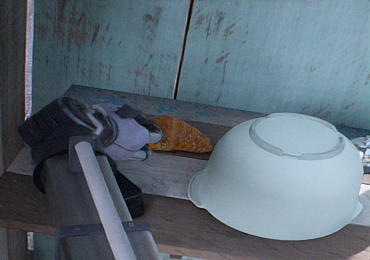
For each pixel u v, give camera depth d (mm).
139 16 1231
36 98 1356
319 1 1199
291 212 1009
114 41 1266
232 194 1016
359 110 1342
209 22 1234
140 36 1257
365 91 1314
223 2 1208
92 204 691
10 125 1306
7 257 1483
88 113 832
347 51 1261
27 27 3300
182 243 1000
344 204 1046
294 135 1041
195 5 1213
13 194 1024
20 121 1358
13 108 1298
